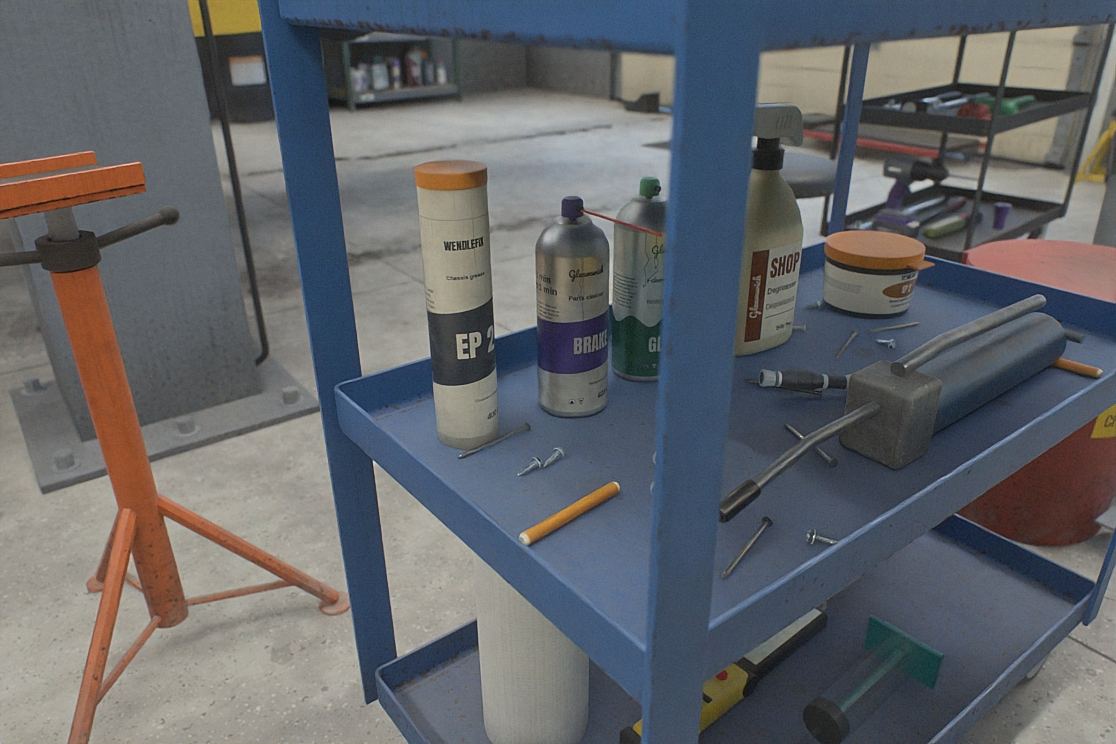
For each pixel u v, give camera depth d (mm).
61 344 1563
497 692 799
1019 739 1011
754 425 742
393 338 2163
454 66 6278
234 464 1604
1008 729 1024
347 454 770
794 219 838
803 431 732
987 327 737
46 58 1397
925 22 384
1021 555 1065
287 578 1179
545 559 573
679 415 363
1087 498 1308
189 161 1586
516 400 791
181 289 1659
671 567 400
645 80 5947
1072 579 1020
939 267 1047
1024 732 1020
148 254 1600
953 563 1096
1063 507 1313
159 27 1480
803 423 745
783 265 846
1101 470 1285
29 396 1837
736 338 860
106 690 1012
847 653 952
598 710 881
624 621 517
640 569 563
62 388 1698
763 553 577
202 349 1727
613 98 6282
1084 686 1085
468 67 6825
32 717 1055
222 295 1713
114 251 1562
